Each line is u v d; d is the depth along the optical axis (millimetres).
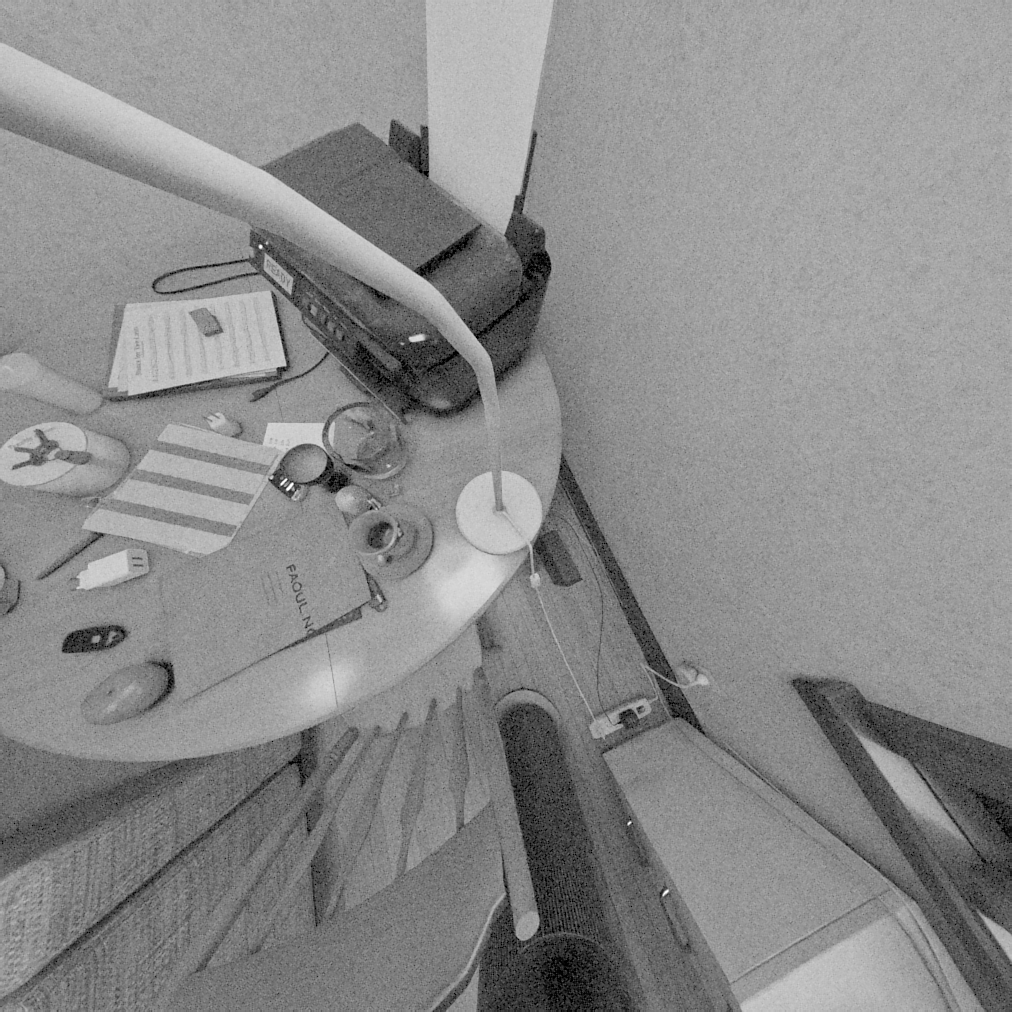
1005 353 247
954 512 298
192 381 549
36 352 583
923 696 377
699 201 408
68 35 460
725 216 385
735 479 493
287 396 565
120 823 534
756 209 355
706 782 755
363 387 537
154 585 464
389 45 542
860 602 396
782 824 618
